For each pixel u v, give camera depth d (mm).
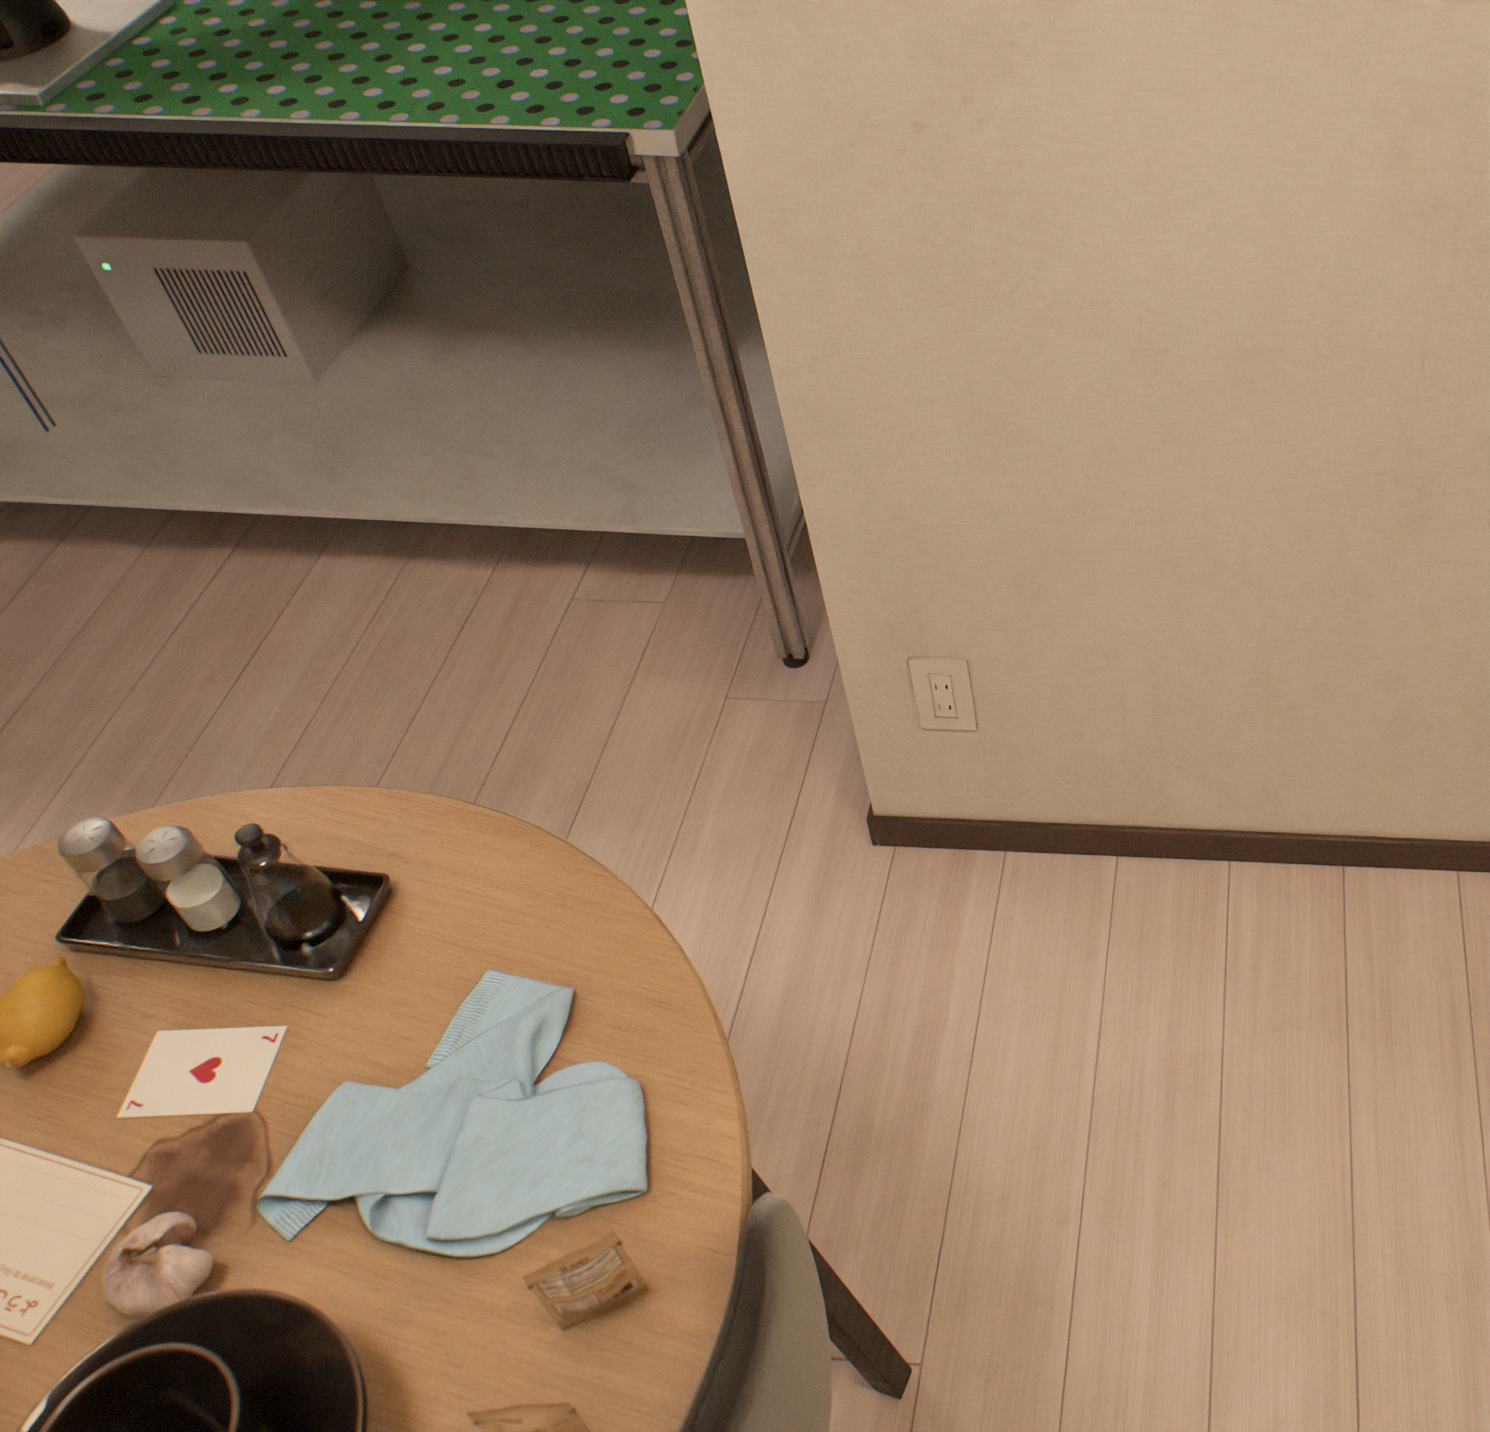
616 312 2546
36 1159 982
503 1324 905
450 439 2310
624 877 2015
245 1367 860
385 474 2253
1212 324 1441
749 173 1362
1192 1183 1705
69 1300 920
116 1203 960
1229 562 1652
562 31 1849
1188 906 1966
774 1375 799
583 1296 880
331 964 1079
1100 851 2017
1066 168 1338
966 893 1987
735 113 1323
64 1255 937
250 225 2271
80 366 2464
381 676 2283
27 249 2724
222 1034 1045
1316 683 1776
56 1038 1022
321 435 2323
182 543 2505
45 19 1805
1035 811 1981
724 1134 988
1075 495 1600
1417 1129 1745
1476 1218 1671
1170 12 1235
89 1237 945
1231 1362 1570
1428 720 1808
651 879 2012
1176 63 1265
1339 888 1982
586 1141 969
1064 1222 1676
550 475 2245
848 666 1810
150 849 1048
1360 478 1559
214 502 2215
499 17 1881
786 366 1509
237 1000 1065
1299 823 1962
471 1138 962
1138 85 1280
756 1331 773
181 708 2244
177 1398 824
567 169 1678
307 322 2387
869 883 2001
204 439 2321
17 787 2143
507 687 2262
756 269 1432
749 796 2108
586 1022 1047
